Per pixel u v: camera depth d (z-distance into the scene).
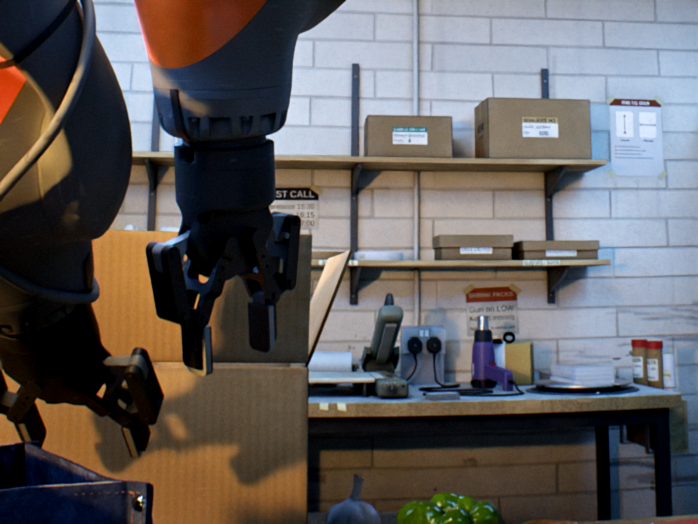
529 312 3.861
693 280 3.980
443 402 3.017
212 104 0.743
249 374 0.908
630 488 3.740
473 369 3.452
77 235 0.639
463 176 3.960
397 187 3.915
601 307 3.905
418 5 4.110
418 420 3.024
